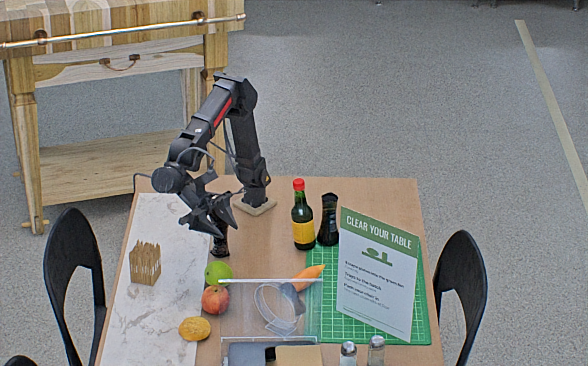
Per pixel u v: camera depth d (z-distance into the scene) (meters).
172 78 5.600
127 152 4.678
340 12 6.336
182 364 2.630
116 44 4.054
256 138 3.071
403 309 2.675
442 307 4.049
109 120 5.222
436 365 2.639
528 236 4.443
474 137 5.125
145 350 2.671
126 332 2.727
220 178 3.350
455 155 4.983
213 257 3.006
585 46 6.010
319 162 4.916
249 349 2.448
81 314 3.987
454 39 6.047
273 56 5.829
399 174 4.838
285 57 5.820
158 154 4.667
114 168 4.567
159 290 2.875
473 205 4.634
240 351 2.442
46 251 2.909
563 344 3.869
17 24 3.902
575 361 3.790
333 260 2.996
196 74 4.706
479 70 5.725
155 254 2.868
